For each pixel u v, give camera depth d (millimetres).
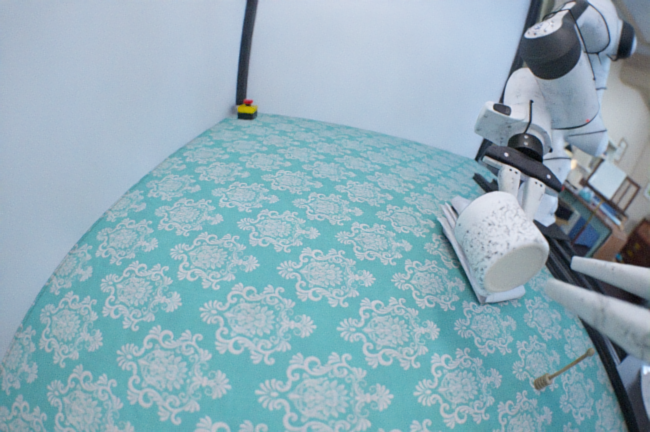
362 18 729
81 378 117
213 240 334
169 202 376
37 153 133
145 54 297
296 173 557
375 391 213
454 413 196
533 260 183
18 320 97
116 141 306
